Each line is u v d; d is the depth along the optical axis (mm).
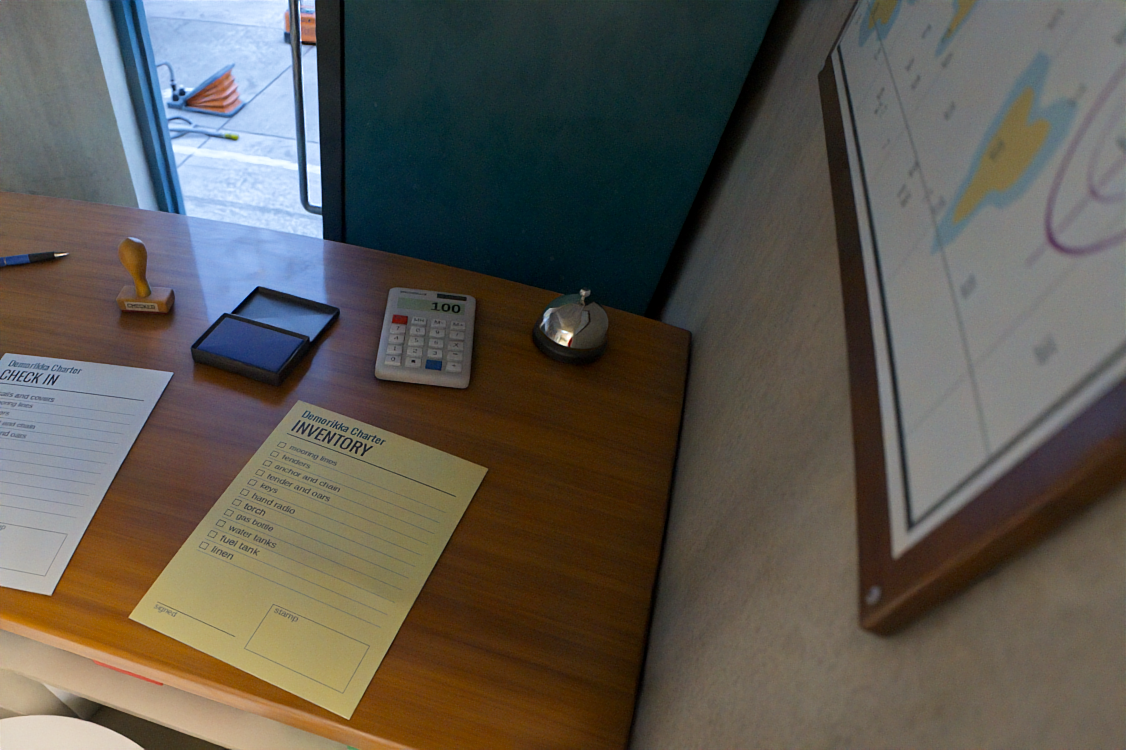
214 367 597
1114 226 127
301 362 602
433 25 659
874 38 307
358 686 466
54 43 1303
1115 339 123
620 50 626
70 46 1302
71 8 1224
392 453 554
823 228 357
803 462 308
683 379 613
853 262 274
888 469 207
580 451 565
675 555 494
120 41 1339
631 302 897
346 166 847
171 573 500
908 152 241
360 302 643
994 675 154
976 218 184
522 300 653
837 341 302
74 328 621
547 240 857
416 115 758
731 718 310
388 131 787
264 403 578
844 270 282
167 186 1688
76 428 561
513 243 877
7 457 547
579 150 736
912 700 184
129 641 477
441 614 493
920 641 187
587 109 691
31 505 525
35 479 537
